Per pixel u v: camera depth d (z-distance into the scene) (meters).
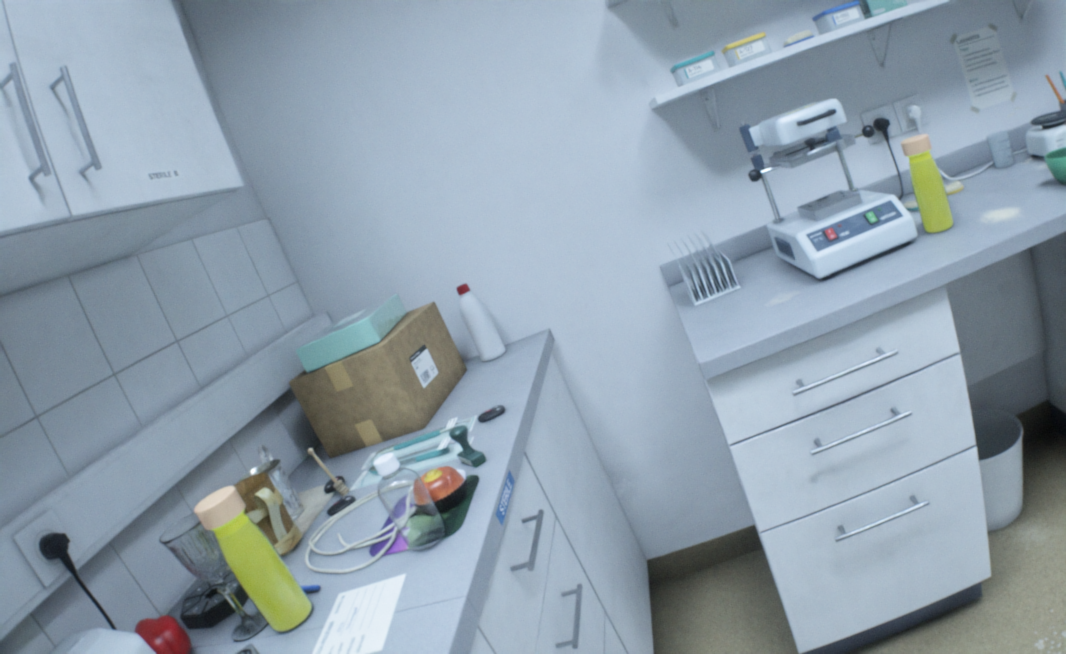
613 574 1.424
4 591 0.591
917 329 1.061
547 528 1.108
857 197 1.229
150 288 1.151
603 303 1.690
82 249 0.835
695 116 1.550
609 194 1.617
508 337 1.734
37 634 0.642
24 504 0.714
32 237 0.623
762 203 1.591
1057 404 1.597
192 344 1.222
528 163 1.612
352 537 0.934
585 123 1.576
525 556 0.952
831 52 1.478
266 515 0.933
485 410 1.275
